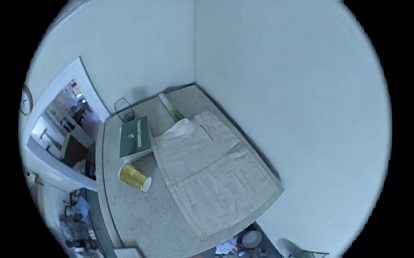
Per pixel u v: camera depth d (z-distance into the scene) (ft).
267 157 1.298
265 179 1.070
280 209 1.237
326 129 0.494
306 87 0.565
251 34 0.748
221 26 0.982
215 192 1.001
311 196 0.675
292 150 0.894
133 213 0.767
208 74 1.820
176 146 1.321
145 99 2.116
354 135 0.235
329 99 0.408
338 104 0.343
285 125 0.902
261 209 0.859
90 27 0.422
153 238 0.627
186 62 1.994
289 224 1.024
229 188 1.026
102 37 0.723
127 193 0.899
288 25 0.399
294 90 0.680
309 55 0.412
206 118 1.623
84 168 3.091
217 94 1.849
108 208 0.724
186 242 0.649
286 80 0.710
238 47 0.985
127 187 0.944
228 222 0.796
